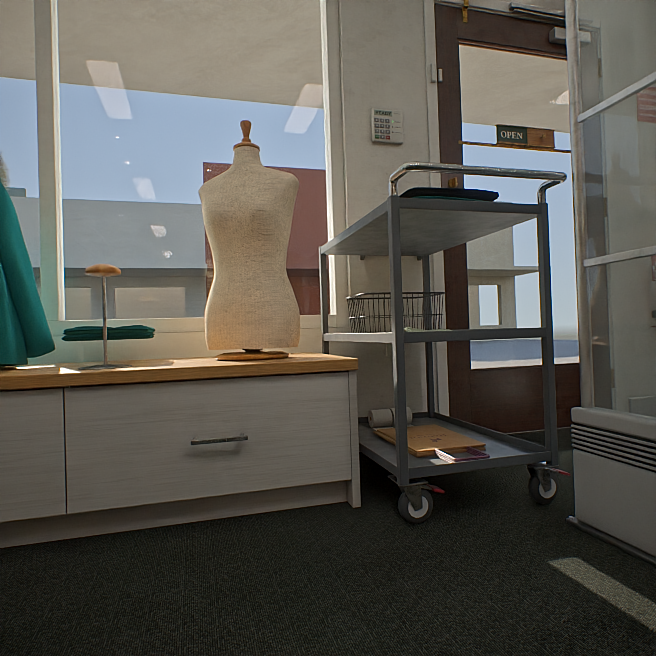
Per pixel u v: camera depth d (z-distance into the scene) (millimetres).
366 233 1574
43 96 1816
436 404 2202
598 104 1180
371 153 2143
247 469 1342
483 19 2320
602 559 1064
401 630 837
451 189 1391
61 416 1218
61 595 989
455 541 1178
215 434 1320
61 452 1216
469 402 2251
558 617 859
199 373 1293
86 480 1230
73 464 1223
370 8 2157
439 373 2197
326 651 788
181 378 1280
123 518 1307
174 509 1343
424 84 2223
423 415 2089
